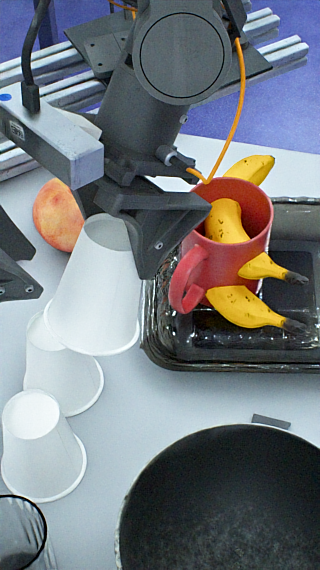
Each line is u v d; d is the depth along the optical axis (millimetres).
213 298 832
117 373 895
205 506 777
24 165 1058
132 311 703
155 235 655
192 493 771
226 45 515
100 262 665
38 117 563
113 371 896
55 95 1104
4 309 945
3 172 1050
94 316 688
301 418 860
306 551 756
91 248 665
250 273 806
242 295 822
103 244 673
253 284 843
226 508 781
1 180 1056
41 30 2250
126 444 847
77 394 852
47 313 724
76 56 1156
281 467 763
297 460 751
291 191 1041
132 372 895
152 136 604
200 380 888
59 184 953
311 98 2726
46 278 969
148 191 600
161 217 647
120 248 675
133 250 654
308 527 759
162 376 892
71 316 694
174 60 518
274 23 1191
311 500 757
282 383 884
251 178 868
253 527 779
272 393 877
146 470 725
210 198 844
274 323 815
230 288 826
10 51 2888
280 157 1075
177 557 759
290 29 2932
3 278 635
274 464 764
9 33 2945
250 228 865
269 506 777
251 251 794
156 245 662
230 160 1073
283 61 1148
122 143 605
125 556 698
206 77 522
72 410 865
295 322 810
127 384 887
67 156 538
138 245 640
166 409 869
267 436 750
